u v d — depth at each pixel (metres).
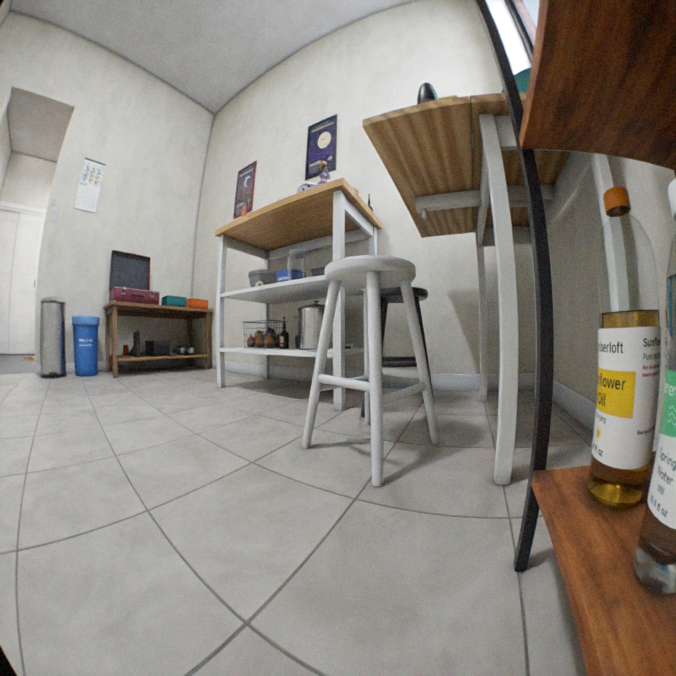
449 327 1.548
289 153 2.120
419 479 0.573
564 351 0.923
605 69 0.108
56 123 1.175
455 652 0.171
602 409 0.169
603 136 0.185
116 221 1.710
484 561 0.296
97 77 1.049
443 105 0.515
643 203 0.305
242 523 0.390
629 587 0.061
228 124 2.615
